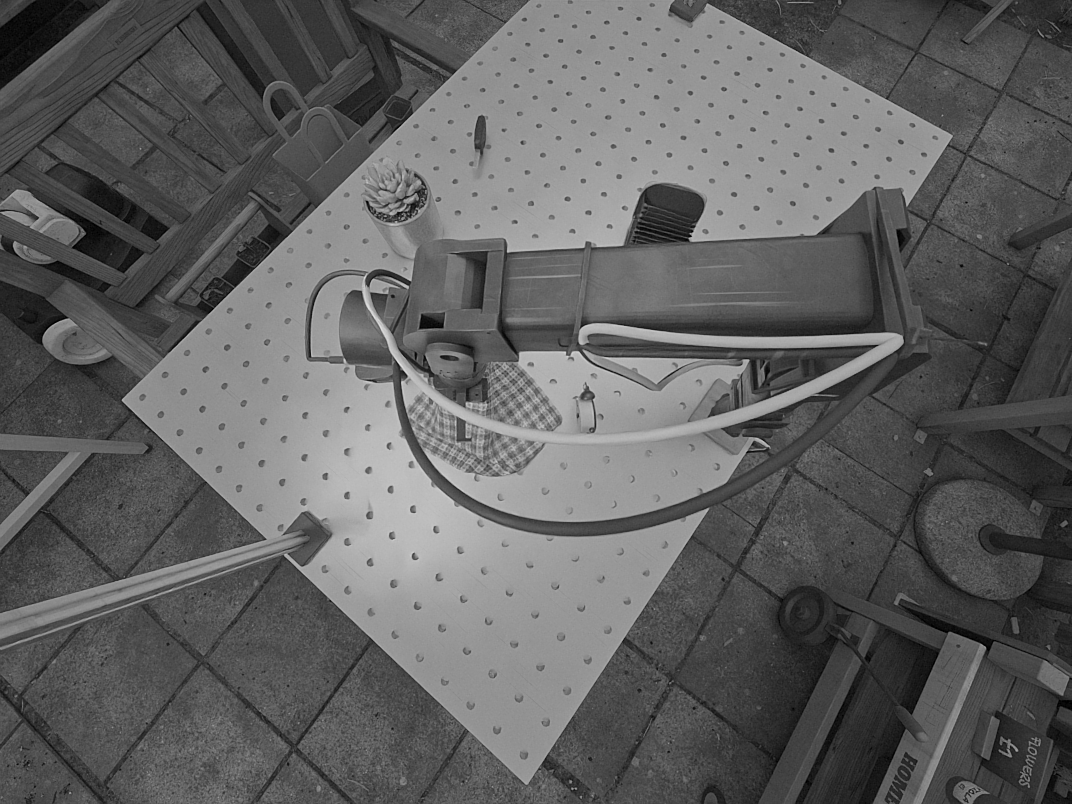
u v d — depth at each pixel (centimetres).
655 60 74.7
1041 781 68.3
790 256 17.8
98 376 148.6
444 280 20.7
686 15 76.1
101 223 86.3
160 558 133.5
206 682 124.9
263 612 129.4
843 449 139.0
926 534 128.4
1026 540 115.4
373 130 118.3
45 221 125.5
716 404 57.2
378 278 29.9
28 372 148.8
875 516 133.8
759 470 11.7
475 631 53.3
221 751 120.8
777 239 18.2
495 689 51.8
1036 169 163.7
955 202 160.6
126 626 128.9
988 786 75.5
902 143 70.3
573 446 58.7
